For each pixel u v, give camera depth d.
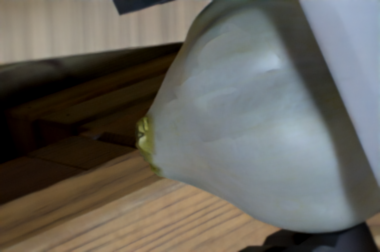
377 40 0.098
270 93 0.130
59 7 0.488
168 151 0.148
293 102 0.129
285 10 0.135
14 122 1.037
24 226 0.335
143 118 0.151
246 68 0.132
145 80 1.091
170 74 0.147
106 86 1.087
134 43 0.530
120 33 0.521
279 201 0.140
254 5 0.138
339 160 0.132
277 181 0.133
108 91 1.082
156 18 0.538
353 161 0.133
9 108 1.048
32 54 0.482
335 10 0.100
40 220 0.339
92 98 1.068
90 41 0.508
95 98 1.042
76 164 0.522
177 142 0.145
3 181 0.500
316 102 0.130
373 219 0.471
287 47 0.131
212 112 0.136
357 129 0.107
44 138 1.024
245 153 0.132
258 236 0.408
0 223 0.341
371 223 0.471
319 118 0.129
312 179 0.133
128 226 0.351
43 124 0.998
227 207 0.389
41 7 0.480
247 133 0.131
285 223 0.144
